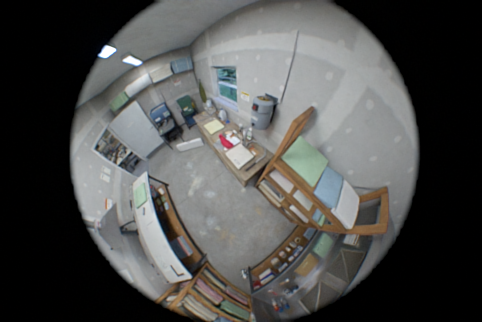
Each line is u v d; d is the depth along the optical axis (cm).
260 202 184.0
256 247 124.1
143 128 164.9
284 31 29.4
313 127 75.3
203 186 200.0
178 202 169.3
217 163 237.6
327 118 57.9
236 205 179.5
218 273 77.0
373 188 29.0
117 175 70.1
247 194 194.6
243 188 202.5
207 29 60.8
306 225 98.8
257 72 83.6
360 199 41.5
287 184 107.0
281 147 63.6
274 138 135.5
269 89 89.5
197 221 150.7
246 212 171.0
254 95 113.1
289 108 86.1
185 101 234.7
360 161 42.0
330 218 48.7
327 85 41.5
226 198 187.6
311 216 80.8
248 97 123.9
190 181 204.2
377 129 20.0
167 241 65.4
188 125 311.4
